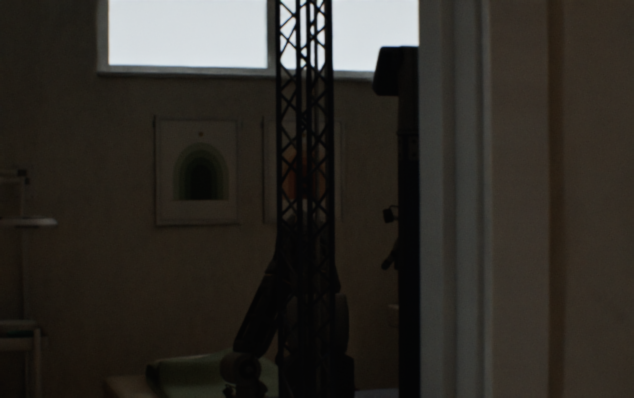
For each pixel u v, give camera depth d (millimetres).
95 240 4122
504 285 823
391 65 2052
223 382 3486
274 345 4336
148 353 4186
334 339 1748
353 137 4426
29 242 4048
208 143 4236
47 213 4067
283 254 1817
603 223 862
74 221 4098
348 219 4423
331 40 1741
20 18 4029
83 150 4105
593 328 861
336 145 4392
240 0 4380
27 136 4042
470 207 837
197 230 4239
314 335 1832
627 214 869
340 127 4396
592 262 860
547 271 834
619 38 866
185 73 4198
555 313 850
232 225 4280
